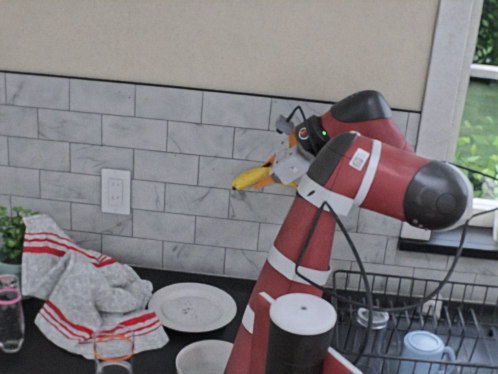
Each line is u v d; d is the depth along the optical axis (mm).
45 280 1634
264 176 1656
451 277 1874
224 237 1876
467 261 1853
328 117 1552
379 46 1667
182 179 1822
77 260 1584
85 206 1870
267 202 1829
